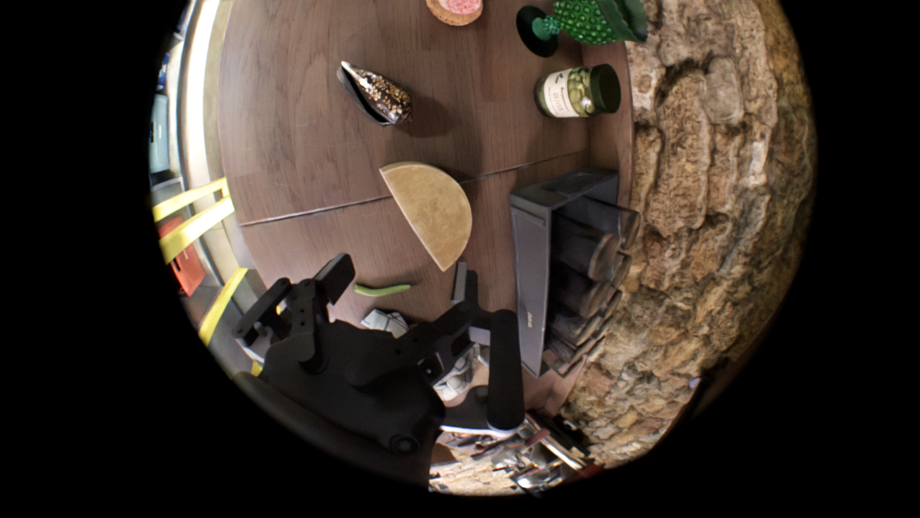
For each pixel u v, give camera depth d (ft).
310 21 0.491
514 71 0.938
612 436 0.892
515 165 0.993
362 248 0.680
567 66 1.123
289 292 0.253
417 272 0.799
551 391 1.932
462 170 0.860
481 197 0.918
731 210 0.631
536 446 1.051
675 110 0.853
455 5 0.713
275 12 0.402
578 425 1.524
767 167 0.420
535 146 1.045
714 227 0.695
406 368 0.166
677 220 0.893
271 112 0.474
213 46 1.266
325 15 0.516
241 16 0.315
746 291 0.428
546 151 1.088
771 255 0.324
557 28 0.884
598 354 1.483
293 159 0.535
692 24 0.657
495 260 0.997
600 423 1.140
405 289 0.747
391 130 0.706
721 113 0.645
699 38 0.657
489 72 0.874
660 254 1.002
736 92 0.539
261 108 0.450
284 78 0.483
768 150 0.418
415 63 0.717
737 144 0.593
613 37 0.640
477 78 0.850
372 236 0.699
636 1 0.634
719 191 0.695
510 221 1.015
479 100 0.865
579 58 1.178
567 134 1.163
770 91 0.338
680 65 0.823
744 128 0.551
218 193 1.710
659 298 1.000
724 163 0.660
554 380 1.849
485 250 0.960
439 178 0.717
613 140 1.132
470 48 0.818
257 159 0.458
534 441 0.688
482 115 0.880
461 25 0.785
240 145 0.414
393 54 0.672
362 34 0.602
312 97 0.549
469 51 0.818
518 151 0.993
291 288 0.262
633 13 0.665
